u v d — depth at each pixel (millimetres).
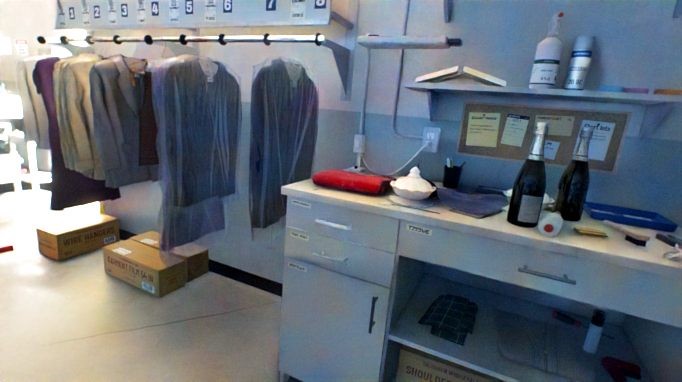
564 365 1106
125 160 2023
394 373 1523
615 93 1168
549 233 977
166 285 2143
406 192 1176
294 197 1308
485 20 1485
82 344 1680
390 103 1724
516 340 1197
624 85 1324
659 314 885
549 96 1319
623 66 1316
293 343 1440
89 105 2017
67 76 1897
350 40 1749
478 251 1052
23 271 2280
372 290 1234
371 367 1293
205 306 2074
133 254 2252
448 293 1593
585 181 1130
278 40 1548
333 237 1265
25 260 2423
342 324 1316
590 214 1233
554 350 1163
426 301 1507
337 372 1367
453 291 1616
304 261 1341
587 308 1492
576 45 1272
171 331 1828
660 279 872
